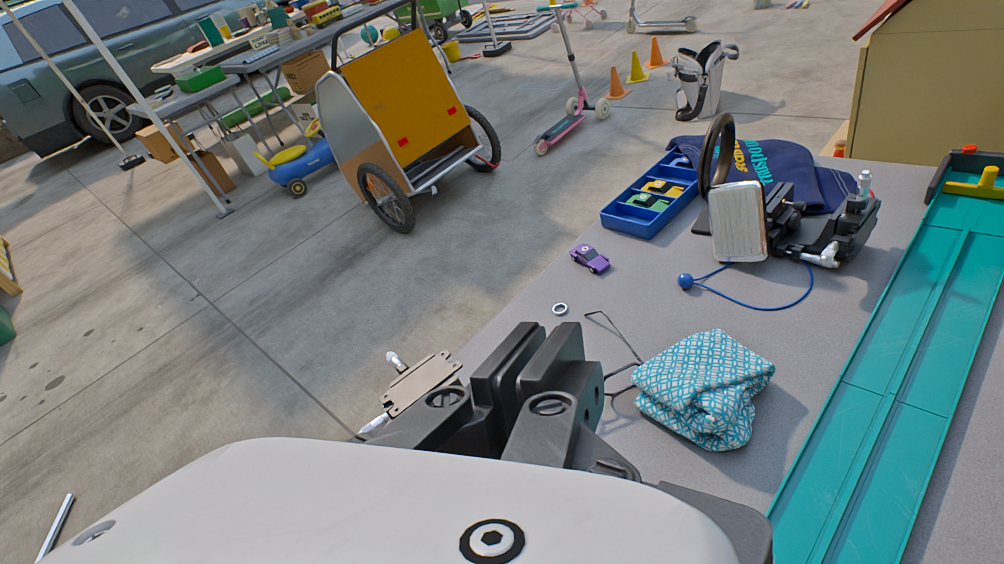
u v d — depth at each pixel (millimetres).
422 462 84
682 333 644
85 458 1930
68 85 4819
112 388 2243
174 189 4273
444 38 5756
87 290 3149
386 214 2632
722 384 507
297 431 1733
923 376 512
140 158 5292
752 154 846
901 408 493
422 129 2398
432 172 2665
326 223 2939
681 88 2961
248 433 1791
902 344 545
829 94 2486
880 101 805
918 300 581
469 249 2310
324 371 1935
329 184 3392
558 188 2511
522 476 77
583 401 125
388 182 2318
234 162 4396
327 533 67
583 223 2218
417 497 73
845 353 560
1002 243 610
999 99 709
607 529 64
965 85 724
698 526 64
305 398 1849
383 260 2444
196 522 74
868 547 415
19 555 1651
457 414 115
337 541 65
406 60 2330
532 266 2081
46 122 5833
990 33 674
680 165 911
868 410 501
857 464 458
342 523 69
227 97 6822
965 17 680
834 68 2679
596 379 138
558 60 4076
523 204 2486
